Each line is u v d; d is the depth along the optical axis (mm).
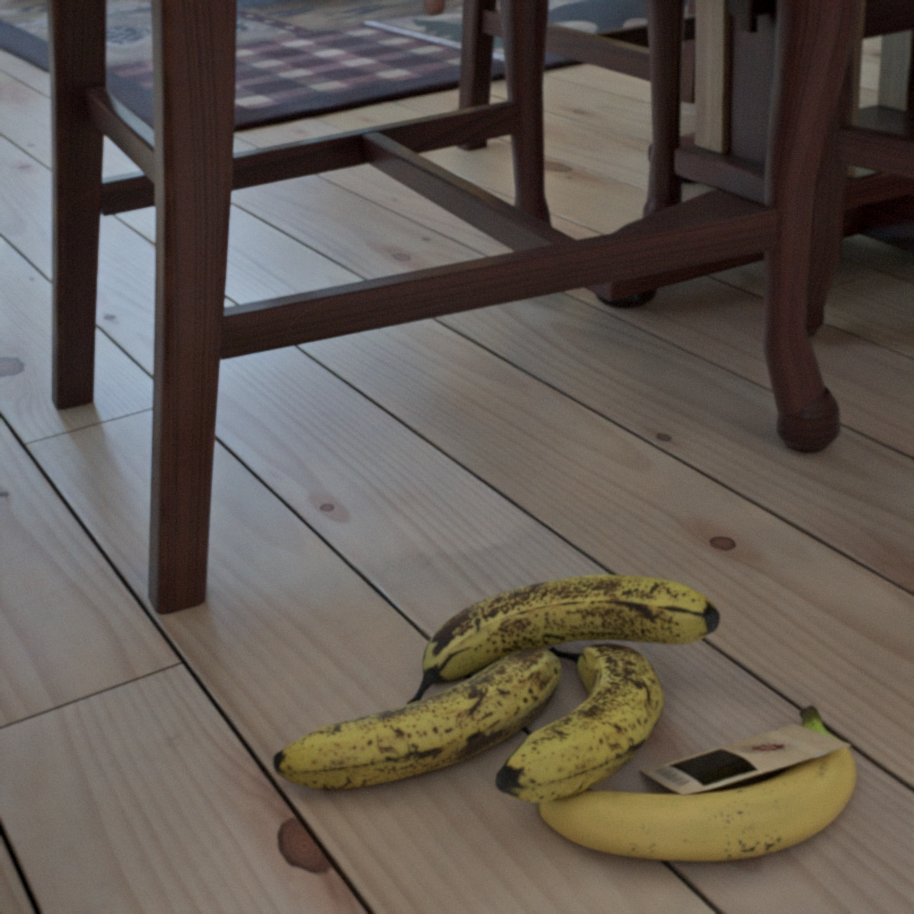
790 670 820
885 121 1492
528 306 1373
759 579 909
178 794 759
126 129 1001
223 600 931
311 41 2658
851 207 1326
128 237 1666
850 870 675
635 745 712
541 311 1358
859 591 888
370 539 989
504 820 723
